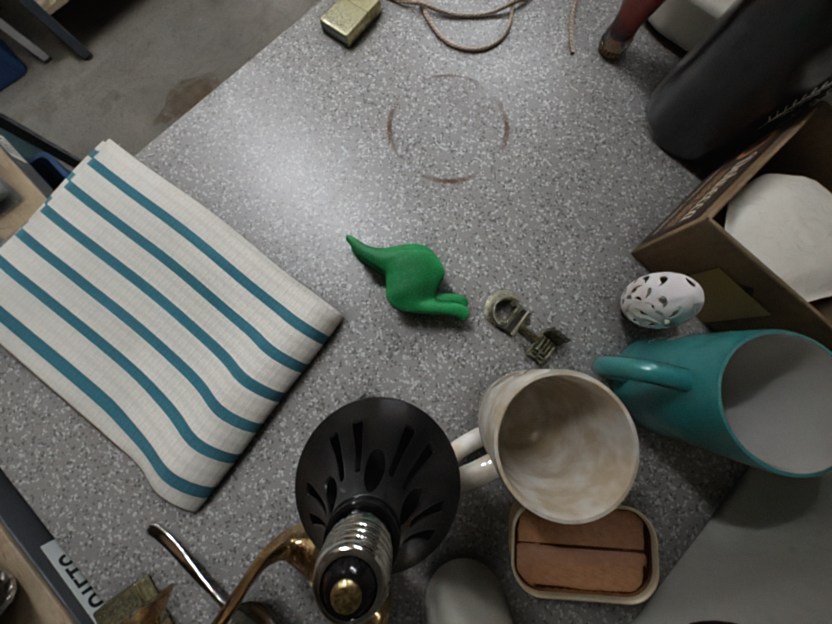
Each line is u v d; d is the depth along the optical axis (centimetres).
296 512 25.2
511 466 21.9
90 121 132.5
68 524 25.1
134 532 25.0
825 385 18.5
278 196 29.4
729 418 23.4
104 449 26.0
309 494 14.0
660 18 30.4
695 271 24.4
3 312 27.1
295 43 32.0
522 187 29.5
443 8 32.6
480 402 23.5
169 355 26.6
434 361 27.0
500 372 26.9
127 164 29.1
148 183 28.8
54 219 28.3
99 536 25.0
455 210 29.2
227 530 25.0
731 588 21.3
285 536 22.7
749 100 23.0
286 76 31.4
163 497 24.0
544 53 31.7
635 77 31.3
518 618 24.0
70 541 24.9
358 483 11.4
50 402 26.6
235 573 24.5
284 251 28.6
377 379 26.8
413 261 24.4
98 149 29.9
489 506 25.2
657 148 30.1
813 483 22.0
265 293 27.2
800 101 22.1
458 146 30.2
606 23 32.3
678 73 26.7
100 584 24.5
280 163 30.0
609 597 22.2
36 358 26.7
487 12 32.0
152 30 139.4
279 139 30.3
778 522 21.9
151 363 26.5
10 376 27.0
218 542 24.9
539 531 23.1
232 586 24.4
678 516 25.1
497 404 18.0
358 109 30.8
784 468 17.0
